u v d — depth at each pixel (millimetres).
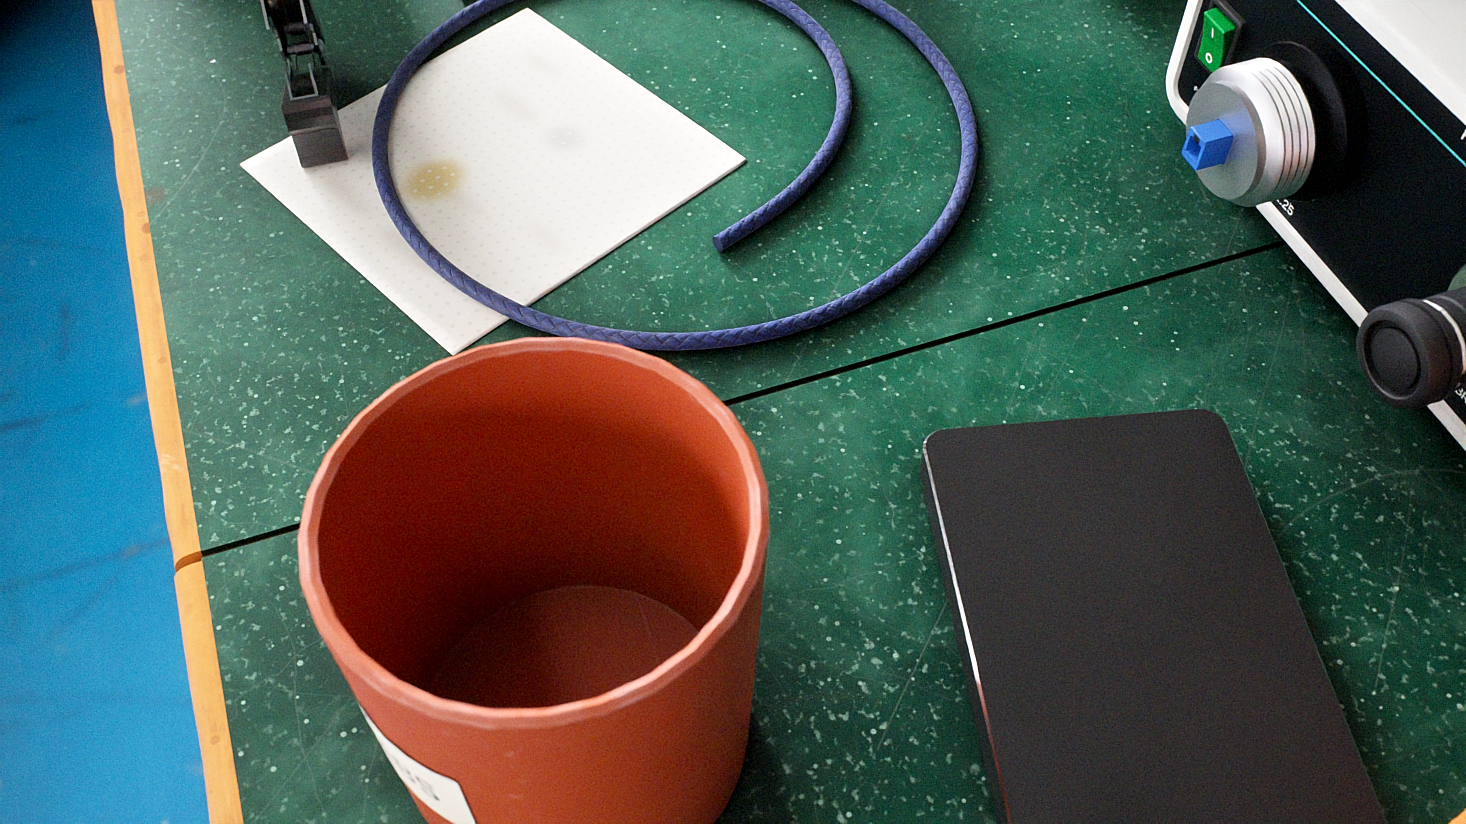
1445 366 302
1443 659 318
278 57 451
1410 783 299
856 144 425
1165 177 416
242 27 461
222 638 321
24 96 1521
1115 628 310
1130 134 428
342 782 299
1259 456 353
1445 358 301
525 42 455
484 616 318
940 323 380
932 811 295
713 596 297
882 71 447
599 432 280
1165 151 423
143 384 1272
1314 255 376
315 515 239
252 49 454
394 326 380
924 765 302
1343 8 341
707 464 266
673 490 284
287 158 420
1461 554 335
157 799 1029
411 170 417
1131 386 367
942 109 435
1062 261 395
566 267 393
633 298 386
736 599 228
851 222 404
